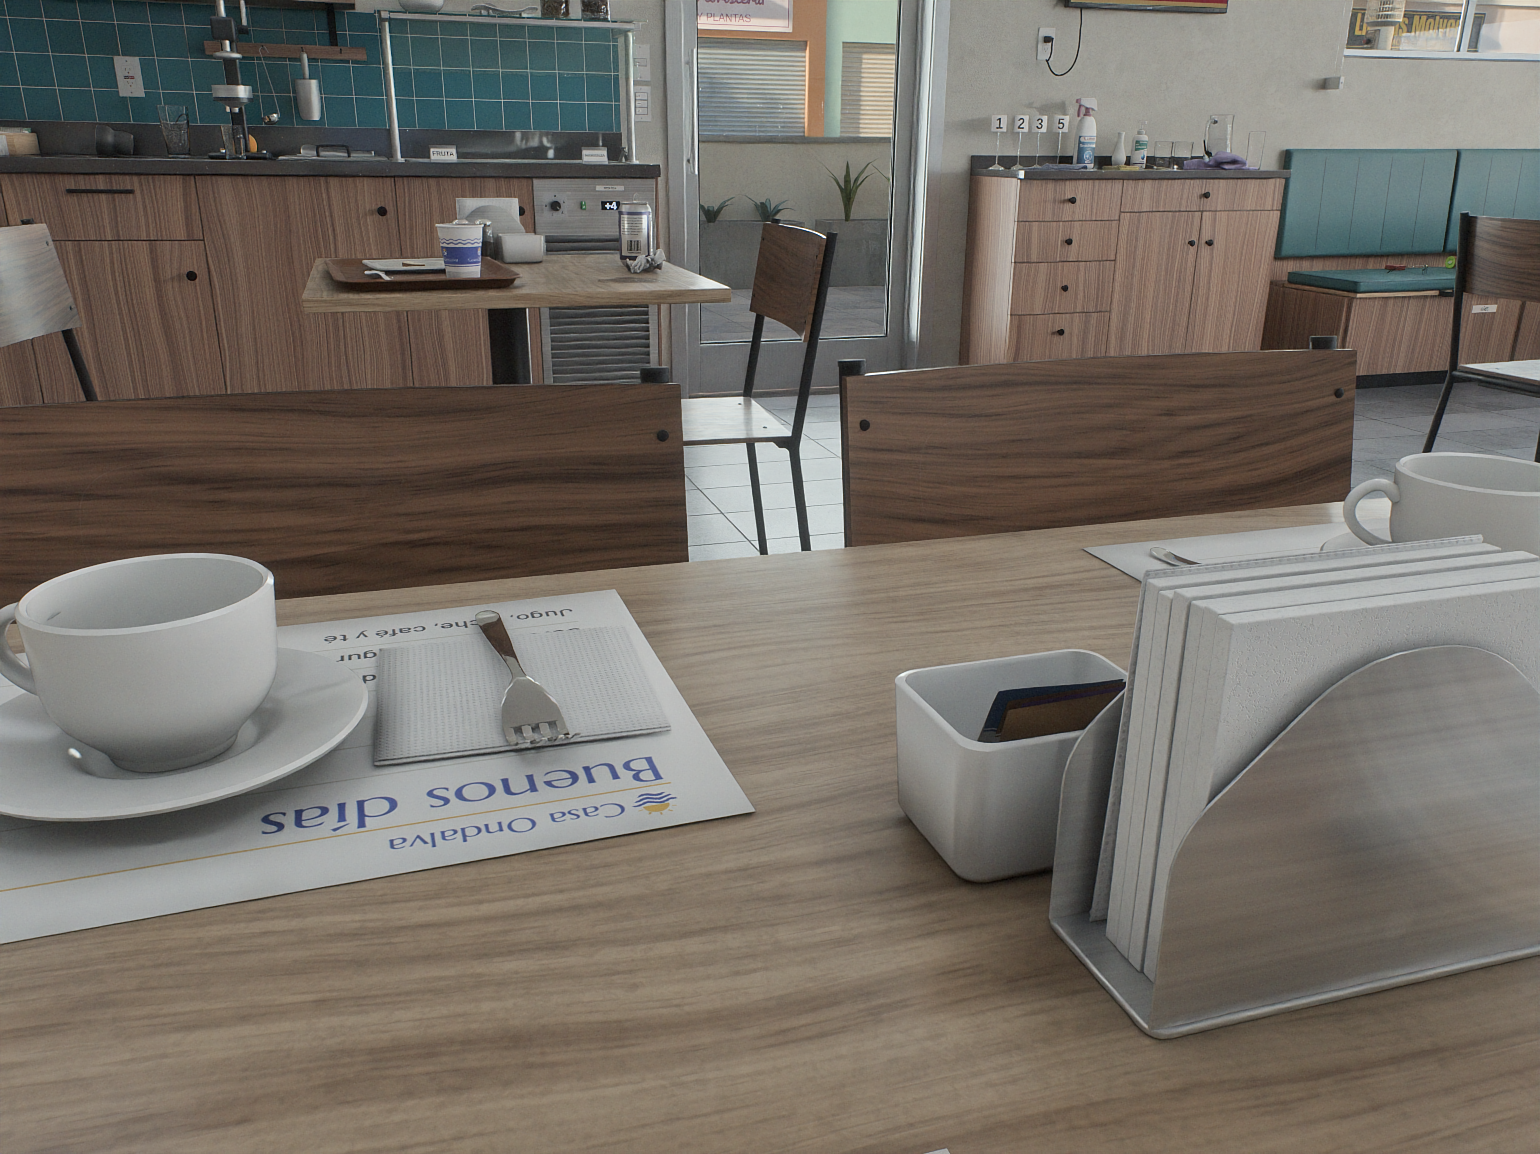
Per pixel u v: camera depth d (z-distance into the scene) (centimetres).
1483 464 67.8
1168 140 520.7
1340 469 105.0
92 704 42.9
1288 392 103.1
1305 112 536.4
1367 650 32.5
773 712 53.4
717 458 404.1
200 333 374.4
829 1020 34.7
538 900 40.0
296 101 416.8
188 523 80.8
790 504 353.2
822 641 61.1
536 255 249.7
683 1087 32.2
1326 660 32.1
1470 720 33.9
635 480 87.0
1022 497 97.9
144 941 37.9
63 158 346.3
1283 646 31.5
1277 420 103.4
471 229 205.9
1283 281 552.2
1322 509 84.4
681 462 87.0
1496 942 37.3
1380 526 80.6
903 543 76.3
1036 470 98.0
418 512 85.0
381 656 58.1
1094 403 98.9
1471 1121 31.5
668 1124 31.0
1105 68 501.8
